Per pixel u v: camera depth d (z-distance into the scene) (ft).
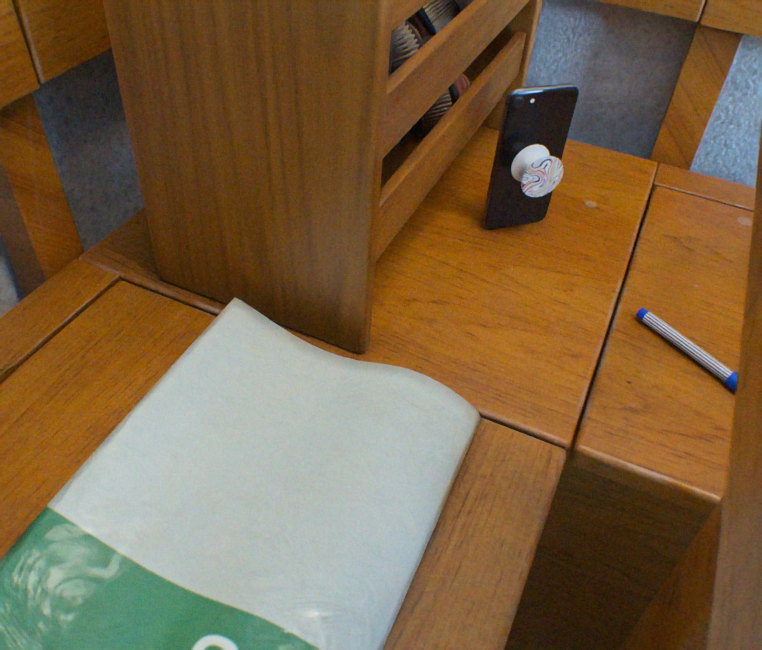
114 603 1.177
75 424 1.515
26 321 1.737
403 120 1.473
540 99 1.846
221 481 1.362
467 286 1.926
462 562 1.328
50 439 1.482
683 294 1.952
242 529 1.283
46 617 1.139
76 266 1.902
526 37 2.331
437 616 1.248
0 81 1.503
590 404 1.639
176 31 1.337
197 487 1.344
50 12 1.557
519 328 1.813
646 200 2.305
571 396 1.650
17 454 1.449
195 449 1.394
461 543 1.357
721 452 1.551
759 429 0.433
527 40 2.336
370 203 1.402
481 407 1.612
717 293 1.963
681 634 1.034
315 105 1.308
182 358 1.506
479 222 2.153
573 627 2.223
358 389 1.529
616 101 2.586
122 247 1.971
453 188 2.286
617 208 2.253
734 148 2.507
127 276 1.885
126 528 1.260
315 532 1.251
